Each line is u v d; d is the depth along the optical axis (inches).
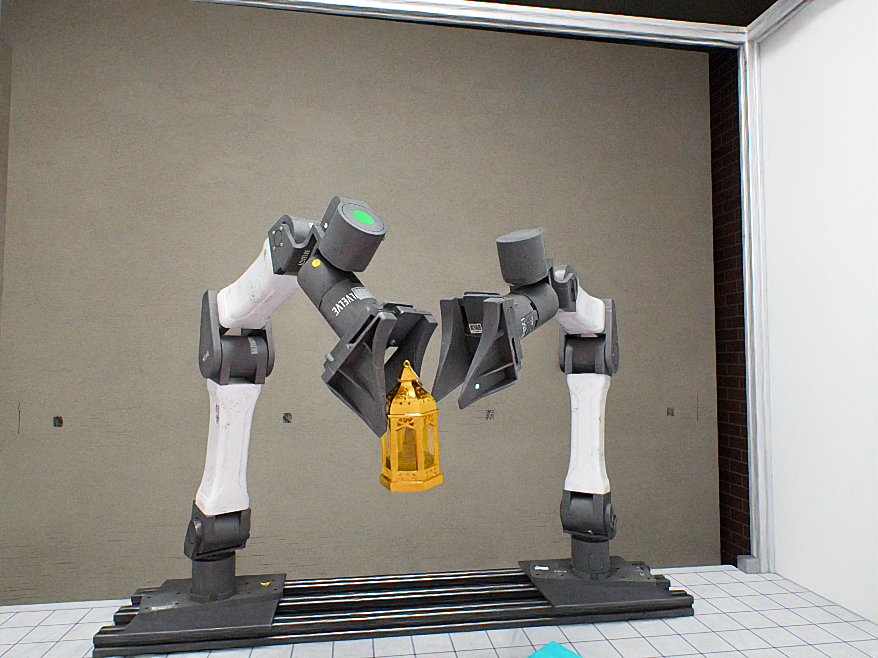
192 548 33.21
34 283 96.08
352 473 103.27
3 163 95.10
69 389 96.15
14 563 93.44
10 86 96.88
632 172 115.63
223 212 101.82
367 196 106.31
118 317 98.01
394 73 108.38
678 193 117.13
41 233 96.66
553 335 111.03
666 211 116.46
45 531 94.44
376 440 104.29
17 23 97.71
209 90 102.50
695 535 113.88
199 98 102.13
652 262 115.36
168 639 31.49
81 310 97.09
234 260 101.72
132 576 96.30
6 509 93.65
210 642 31.61
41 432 95.10
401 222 107.14
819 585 39.07
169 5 102.09
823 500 38.80
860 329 36.08
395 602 35.80
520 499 108.25
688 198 117.45
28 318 95.65
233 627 31.27
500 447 108.12
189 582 37.49
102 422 96.74
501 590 36.87
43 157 97.32
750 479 44.20
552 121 113.28
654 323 114.74
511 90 112.17
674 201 116.88
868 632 33.75
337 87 106.41
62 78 98.47
